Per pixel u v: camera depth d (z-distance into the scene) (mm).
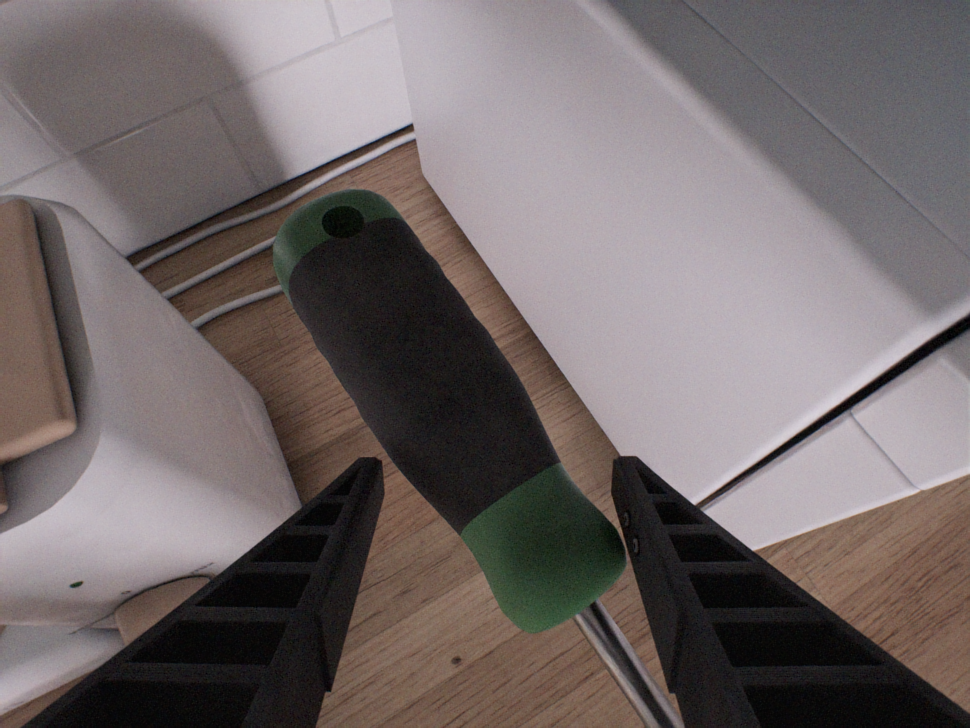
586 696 348
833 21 181
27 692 325
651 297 249
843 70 173
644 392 303
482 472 112
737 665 82
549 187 285
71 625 270
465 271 468
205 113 422
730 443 249
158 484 218
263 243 480
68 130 382
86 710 70
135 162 424
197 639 83
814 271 161
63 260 225
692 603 83
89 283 227
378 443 415
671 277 227
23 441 187
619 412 350
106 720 73
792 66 174
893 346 149
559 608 105
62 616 252
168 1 353
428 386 116
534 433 118
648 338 270
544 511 111
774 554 375
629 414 337
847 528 379
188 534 248
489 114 305
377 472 125
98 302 226
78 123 382
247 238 490
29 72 345
